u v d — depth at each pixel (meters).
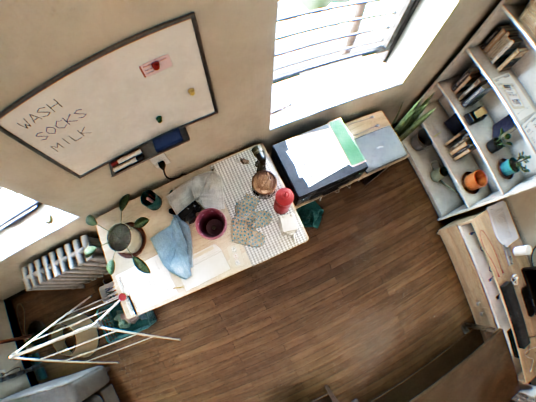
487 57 1.186
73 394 1.288
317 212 2.097
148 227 1.343
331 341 1.925
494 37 1.079
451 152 1.772
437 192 2.090
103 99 0.701
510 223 1.607
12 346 1.710
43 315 1.919
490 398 1.400
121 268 1.299
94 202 1.235
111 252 1.314
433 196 2.083
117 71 0.637
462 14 0.947
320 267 2.039
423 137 2.136
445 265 2.042
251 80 0.951
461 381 1.439
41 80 0.531
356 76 1.475
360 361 1.891
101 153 0.924
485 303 1.673
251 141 1.428
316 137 1.405
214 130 1.169
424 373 1.713
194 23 0.606
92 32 0.499
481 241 1.581
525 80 1.124
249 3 0.622
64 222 1.283
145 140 0.991
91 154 0.897
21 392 1.389
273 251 1.324
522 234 1.574
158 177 1.331
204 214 1.266
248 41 0.759
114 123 0.818
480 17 1.002
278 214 1.361
